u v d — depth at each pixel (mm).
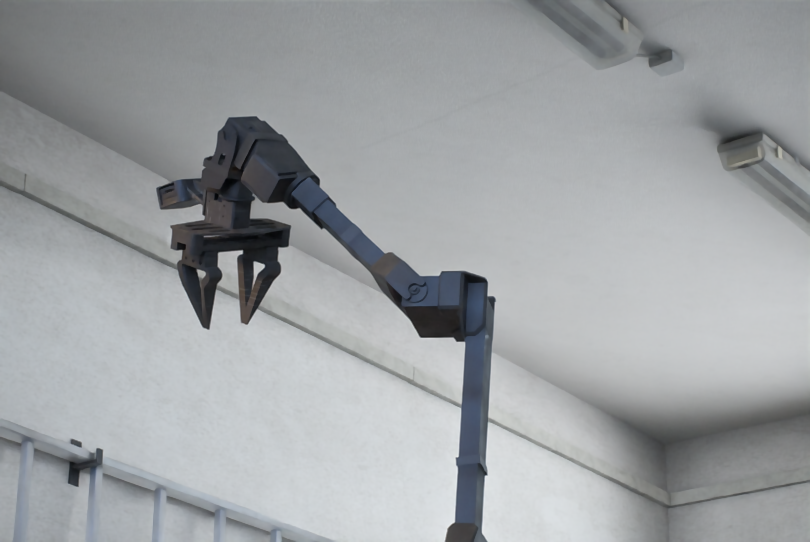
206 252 2135
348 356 7156
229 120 2141
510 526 7792
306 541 6621
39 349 5874
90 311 6093
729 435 8843
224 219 2170
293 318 6887
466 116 6118
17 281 5864
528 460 8017
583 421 8460
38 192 5980
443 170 6464
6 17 5591
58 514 5784
